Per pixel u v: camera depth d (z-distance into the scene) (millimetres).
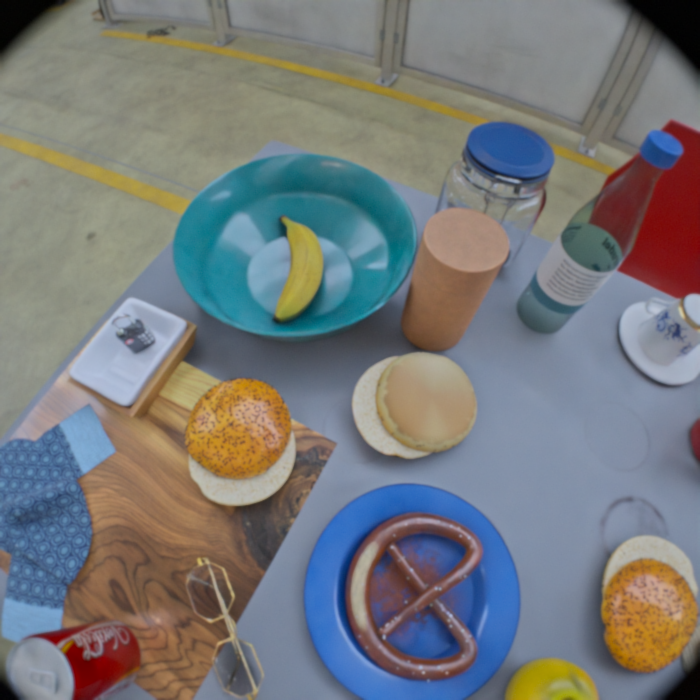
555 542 389
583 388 464
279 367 472
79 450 420
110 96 1996
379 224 517
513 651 345
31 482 402
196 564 377
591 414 449
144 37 2326
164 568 375
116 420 440
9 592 355
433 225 372
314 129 1825
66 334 1329
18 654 241
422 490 393
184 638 348
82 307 1379
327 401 454
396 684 321
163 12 2228
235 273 513
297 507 403
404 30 1767
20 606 349
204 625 353
